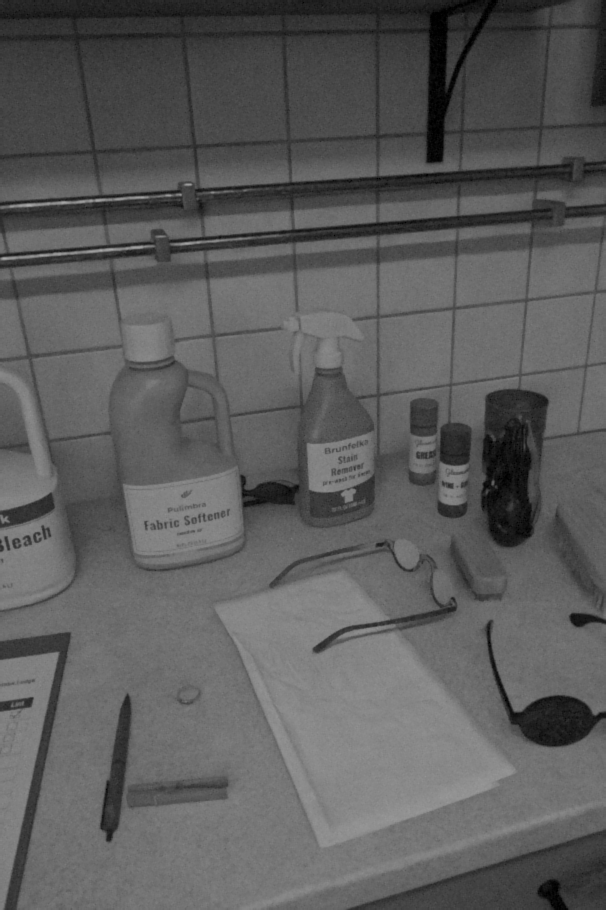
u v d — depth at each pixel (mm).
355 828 497
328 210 894
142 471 739
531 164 941
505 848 498
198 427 961
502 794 519
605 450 1073
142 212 838
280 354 952
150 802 520
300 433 829
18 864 482
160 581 779
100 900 461
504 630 682
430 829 496
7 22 733
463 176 894
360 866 474
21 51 745
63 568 756
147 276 867
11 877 474
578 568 753
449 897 537
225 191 827
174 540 779
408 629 689
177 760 559
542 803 511
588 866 571
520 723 544
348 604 725
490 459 781
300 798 518
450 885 532
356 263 931
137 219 839
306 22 805
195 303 896
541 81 902
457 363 1028
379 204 910
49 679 641
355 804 514
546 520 860
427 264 957
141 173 821
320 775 537
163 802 521
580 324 1058
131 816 516
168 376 717
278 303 924
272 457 1008
